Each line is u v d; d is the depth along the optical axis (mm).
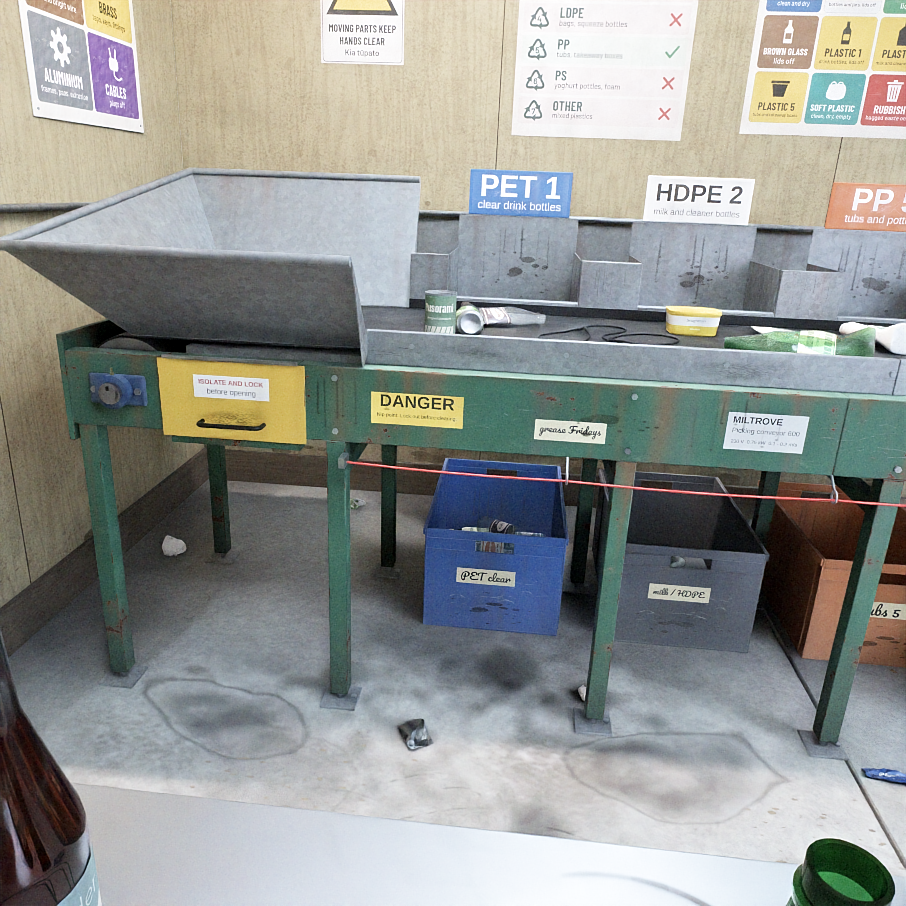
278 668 2016
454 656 2097
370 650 2109
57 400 2182
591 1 2547
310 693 1922
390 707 1882
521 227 2393
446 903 396
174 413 1666
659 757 1749
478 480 2712
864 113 2572
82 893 296
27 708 1828
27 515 2082
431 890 403
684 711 1909
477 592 2189
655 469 3067
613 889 407
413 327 1910
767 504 2301
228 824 439
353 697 1894
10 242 1464
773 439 1551
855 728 1872
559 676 2028
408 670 2029
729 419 1547
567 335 1884
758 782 1686
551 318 2130
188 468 3057
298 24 2665
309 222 2254
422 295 2191
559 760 1728
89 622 2189
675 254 2371
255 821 442
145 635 2138
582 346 1571
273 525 2854
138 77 2493
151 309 1597
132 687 1914
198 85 2766
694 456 1581
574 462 3093
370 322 1956
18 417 2015
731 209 2307
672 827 1556
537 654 2121
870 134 2591
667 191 2309
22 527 2064
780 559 2365
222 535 2536
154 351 1671
